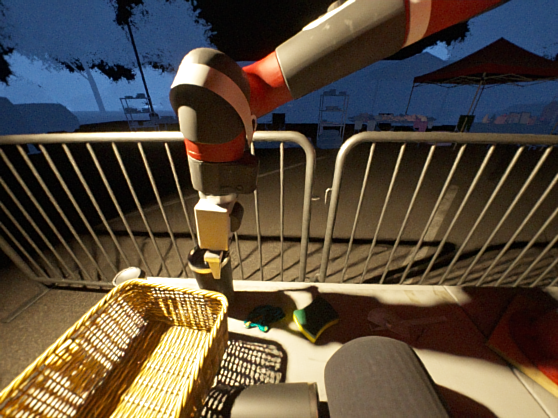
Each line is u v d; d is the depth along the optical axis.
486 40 21.486
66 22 18.462
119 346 0.376
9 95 41.530
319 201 2.635
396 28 0.253
